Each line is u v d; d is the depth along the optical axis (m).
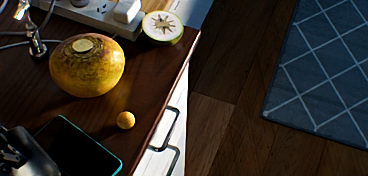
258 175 1.705
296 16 2.100
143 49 1.041
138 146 0.918
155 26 1.016
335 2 2.148
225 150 1.755
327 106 1.857
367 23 2.086
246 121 1.821
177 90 1.131
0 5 1.099
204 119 1.821
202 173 1.705
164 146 1.022
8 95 0.971
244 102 1.865
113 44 0.932
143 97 0.976
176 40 1.012
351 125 1.814
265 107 1.851
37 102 0.964
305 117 1.829
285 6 2.135
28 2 0.915
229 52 1.992
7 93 0.974
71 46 0.917
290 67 1.951
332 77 1.930
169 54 1.035
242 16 2.098
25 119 0.943
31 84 0.987
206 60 1.968
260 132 1.797
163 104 0.969
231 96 1.878
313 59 1.976
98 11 1.065
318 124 1.814
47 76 0.998
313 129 1.804
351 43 2.025
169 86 0.992
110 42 0.931
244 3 2.138
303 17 2.097
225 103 1.861
